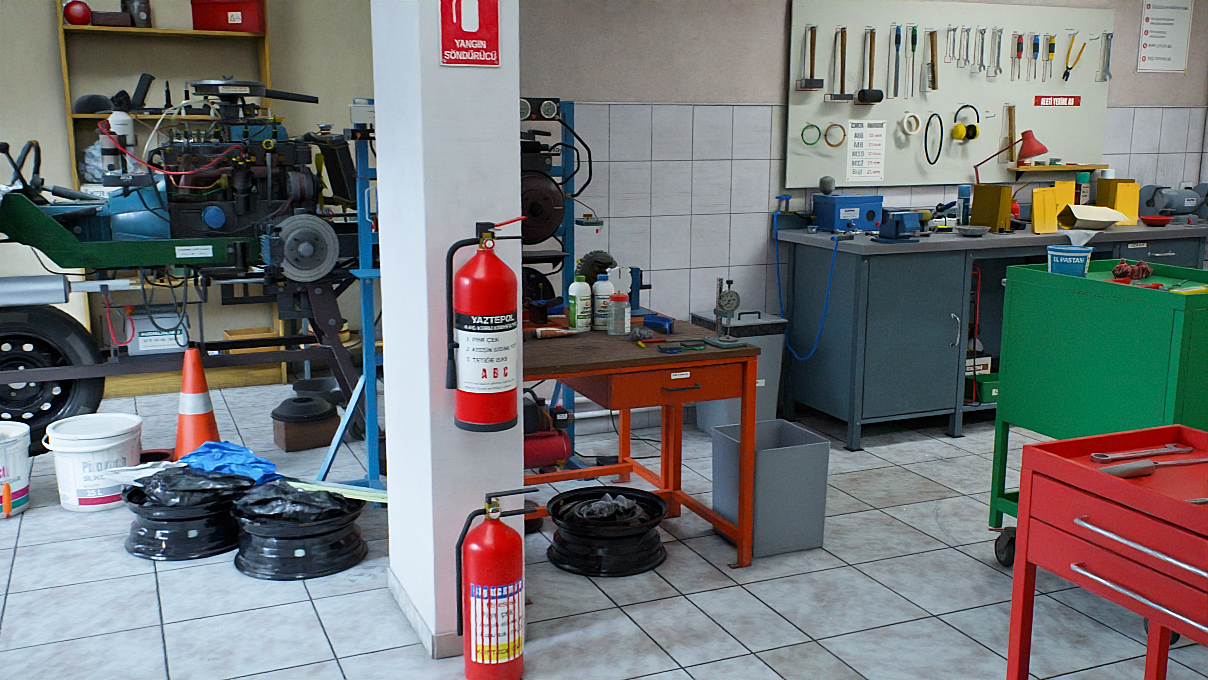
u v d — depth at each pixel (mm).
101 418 4224
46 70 5543
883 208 5273
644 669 2903
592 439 4972
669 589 3394
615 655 2978
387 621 3173
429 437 2841
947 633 3120
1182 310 2872
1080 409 3193
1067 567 2062
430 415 2830
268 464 3739
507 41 2744
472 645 2804
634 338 3524
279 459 4666
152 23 5690
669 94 4917
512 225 2830
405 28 2758
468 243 2670
